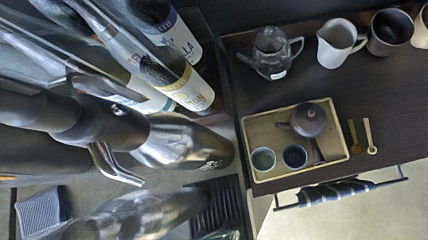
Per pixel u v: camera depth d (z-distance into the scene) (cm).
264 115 41.6
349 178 48.1
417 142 42.4
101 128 13.0
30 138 29.9
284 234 117.1
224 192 38.6
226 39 41.2
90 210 37.5
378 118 43.1
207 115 37.3
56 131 11.6
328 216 119.9
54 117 10.8
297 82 44.0
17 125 10.0
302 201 39.9
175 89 25.5
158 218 21.1
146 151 18.3
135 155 18.8
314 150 34.7
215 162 31.1
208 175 39.5
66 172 34.5
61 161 33.2
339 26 40.2
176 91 26.0
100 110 12.9
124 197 20.0
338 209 120.9
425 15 44.2
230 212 37.7
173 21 27.2
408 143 42.3
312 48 45.8
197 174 39.5
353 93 44.0
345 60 45.5
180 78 24.5
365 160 41.2
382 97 44.1
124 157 39.6
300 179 40.0
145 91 26.9
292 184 39.8
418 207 122.8
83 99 12.7
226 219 37.7
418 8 45.0
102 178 38.7
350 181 50.2
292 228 117.9
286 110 42.0
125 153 39.8
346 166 40.8
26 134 29.6
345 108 43.3
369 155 41.5
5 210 37.0
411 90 44.6
